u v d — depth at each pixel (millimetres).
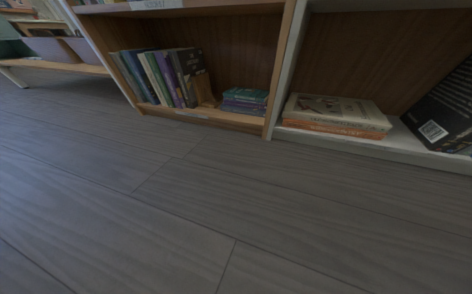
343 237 299
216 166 458
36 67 809
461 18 357
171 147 533
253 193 381
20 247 288
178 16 517
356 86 539
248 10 374
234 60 613
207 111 606
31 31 2024
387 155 465
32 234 306
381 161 472
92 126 654
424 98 472
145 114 740
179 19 564
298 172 437
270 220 327
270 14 467
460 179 414
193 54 523
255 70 616
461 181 408
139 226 318
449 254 276
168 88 561
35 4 1988
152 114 731
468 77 368
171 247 287
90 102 875
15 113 761
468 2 280
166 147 533
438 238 297
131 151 516
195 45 619
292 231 309
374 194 377
